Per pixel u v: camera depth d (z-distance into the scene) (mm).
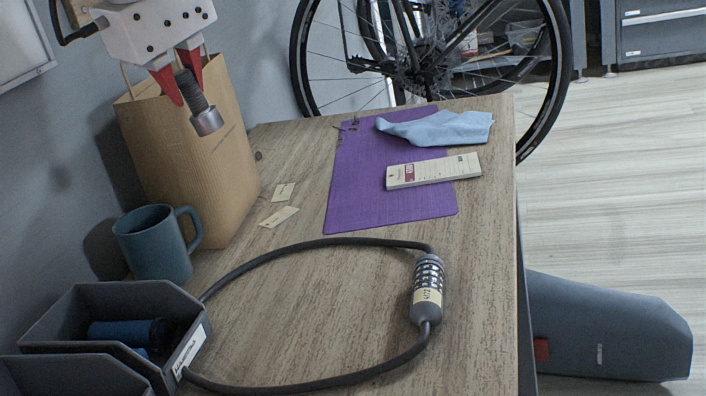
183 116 843
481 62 3880
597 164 2801
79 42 893
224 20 1324
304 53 1612
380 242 832
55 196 825
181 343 684
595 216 2447
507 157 987
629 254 2198
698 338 1800
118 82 969
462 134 1086
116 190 944
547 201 2618
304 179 1076
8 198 752
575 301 1597
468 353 629
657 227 2301
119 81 972
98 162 910
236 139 988
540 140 1576
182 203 918
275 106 1546
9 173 756
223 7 1325
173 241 833
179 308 741
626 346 1596
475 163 975
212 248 930
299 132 1282
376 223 891
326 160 1127
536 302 1628
